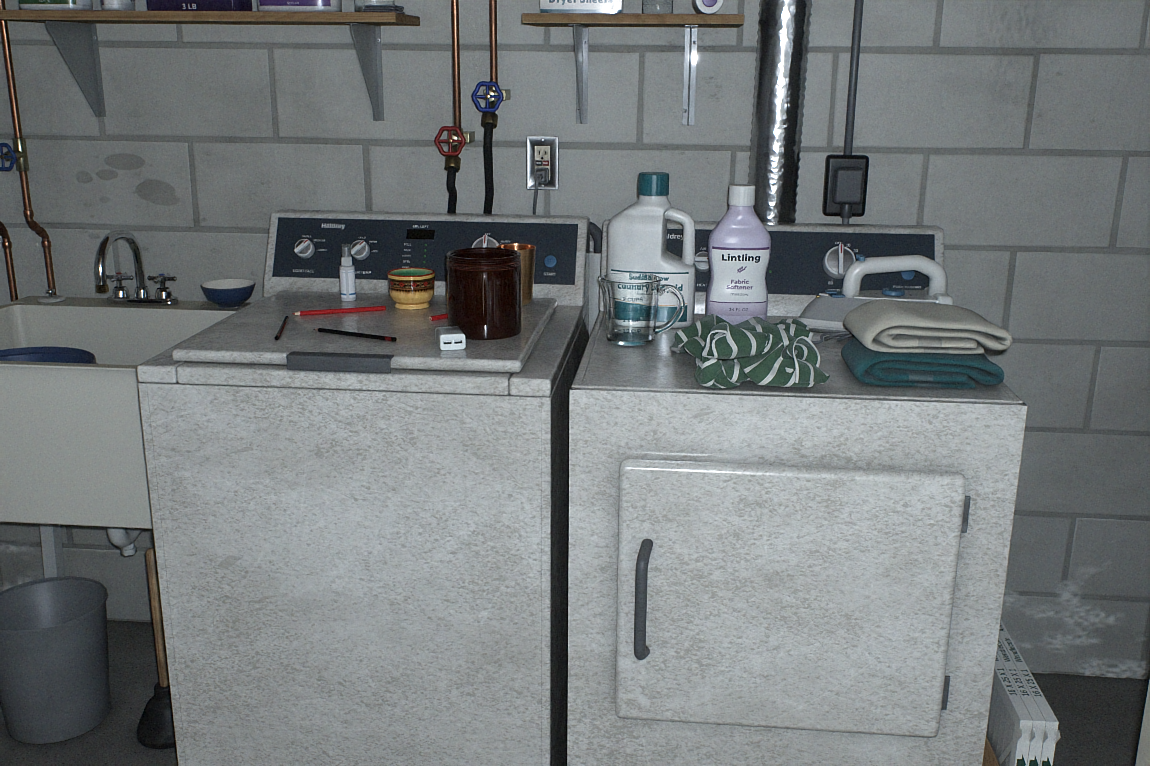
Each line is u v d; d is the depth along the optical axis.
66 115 2.509
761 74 2.254
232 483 1.854
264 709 1.972
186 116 2.485
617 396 1.706
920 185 2.374
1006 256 2.398
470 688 1.920
